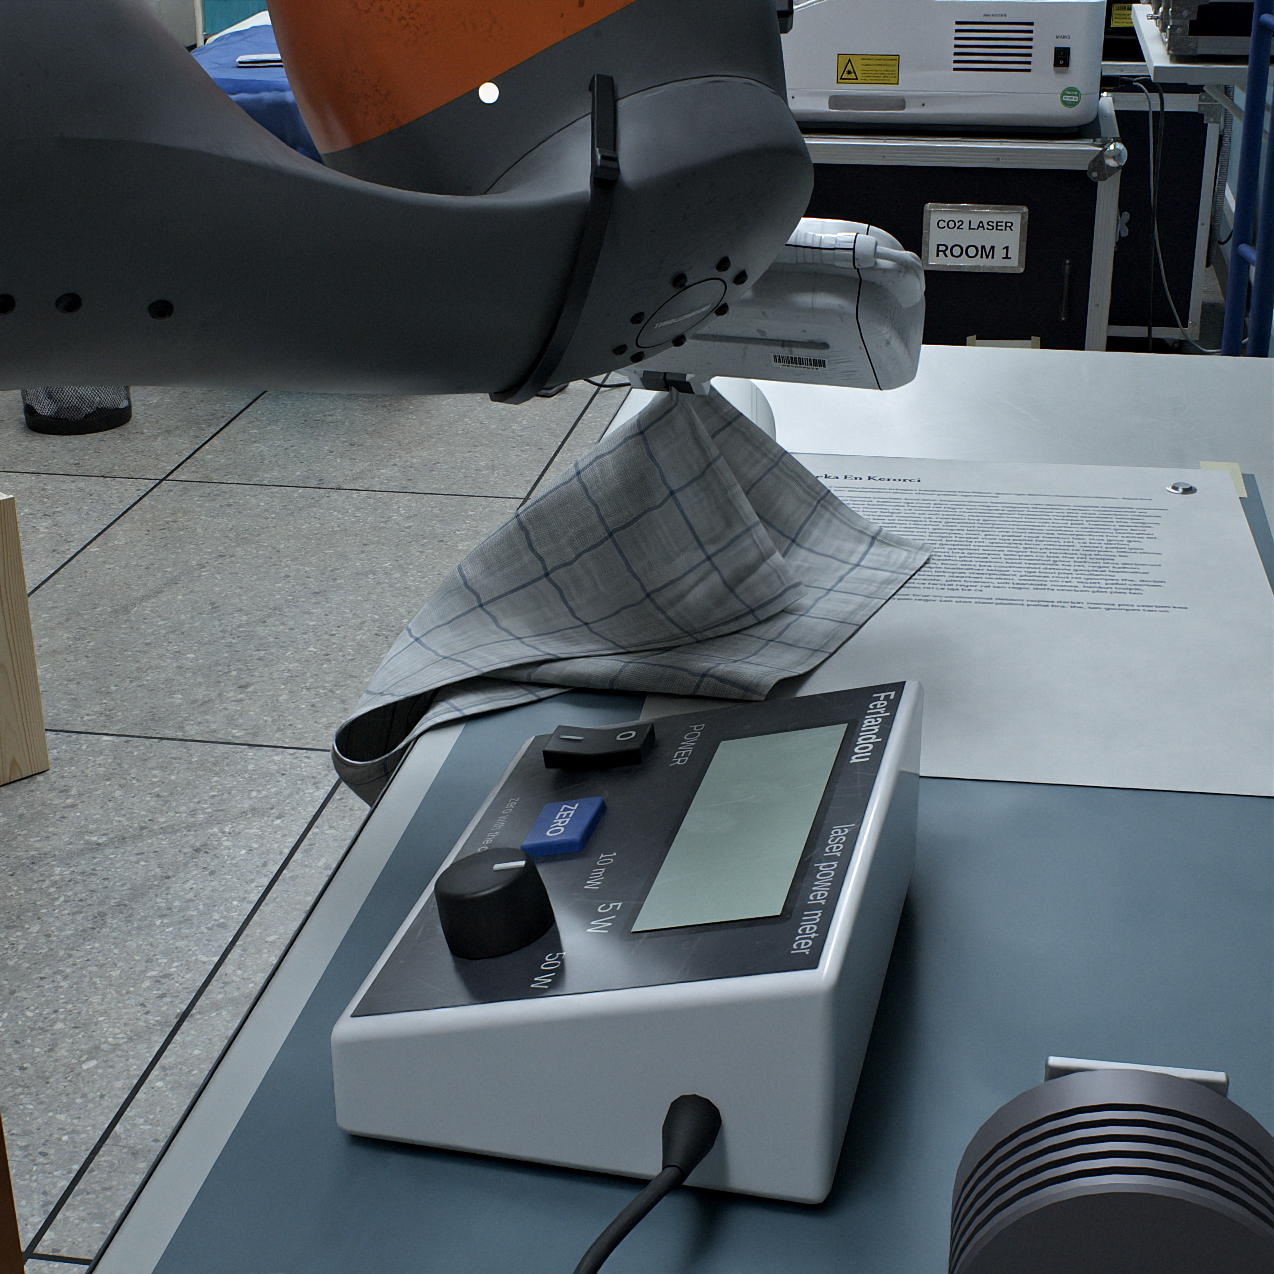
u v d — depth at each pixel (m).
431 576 3.324
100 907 2.393
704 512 0.835
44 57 0.449
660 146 0.516
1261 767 0.709
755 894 0.514
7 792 2.656
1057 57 3.474
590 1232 0.494
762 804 0.562
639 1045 0.488
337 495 3.681
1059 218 3.527
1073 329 3.596
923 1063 0.555
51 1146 1.988
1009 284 3.585
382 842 0.669
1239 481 0.979
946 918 0.622
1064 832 0.670
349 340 0.508
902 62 3.525
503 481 3.742
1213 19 2.715
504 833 0.590
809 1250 0.487
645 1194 0.466
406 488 3.712
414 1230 0.495
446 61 0.518
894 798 0.561
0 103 0.445
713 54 0.530
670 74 0.523
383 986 0.522
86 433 4.015
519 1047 0.497
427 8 0.514
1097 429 1.056
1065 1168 0.351
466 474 3.779
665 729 0.631
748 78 0.538
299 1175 0.514
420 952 0.535
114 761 2.734
